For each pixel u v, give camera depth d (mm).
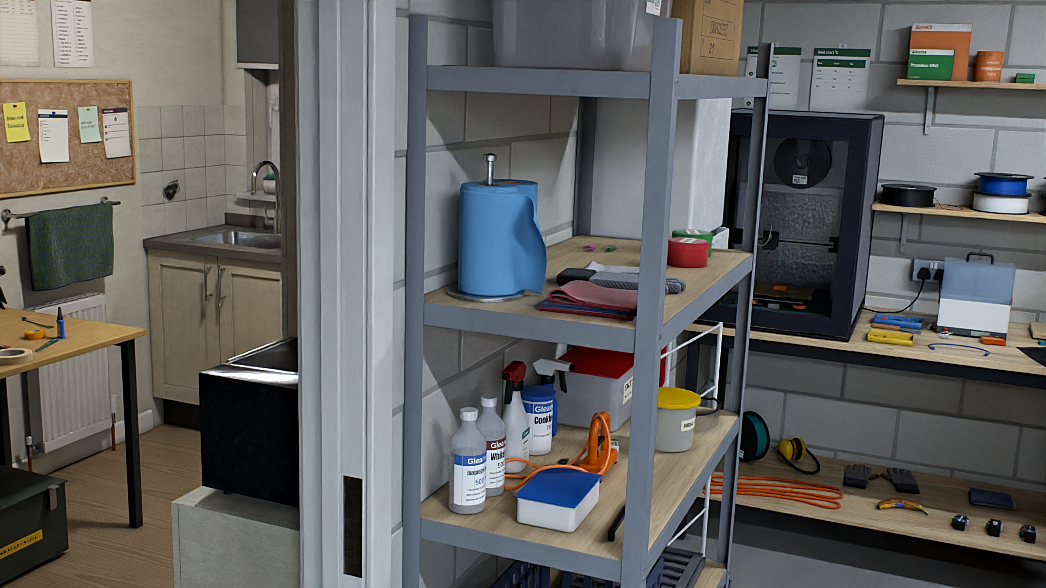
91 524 3887
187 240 4727
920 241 4029
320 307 1699
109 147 4468
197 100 4972
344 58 1597
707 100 2550
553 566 1784
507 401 2046
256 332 4620
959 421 4095
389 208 1681
